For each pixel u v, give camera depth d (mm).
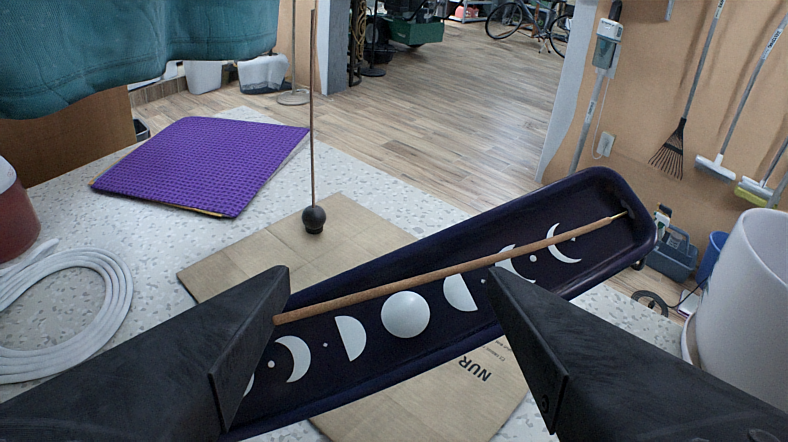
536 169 2624
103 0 220
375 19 3645
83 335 288
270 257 397
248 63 3129
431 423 275
